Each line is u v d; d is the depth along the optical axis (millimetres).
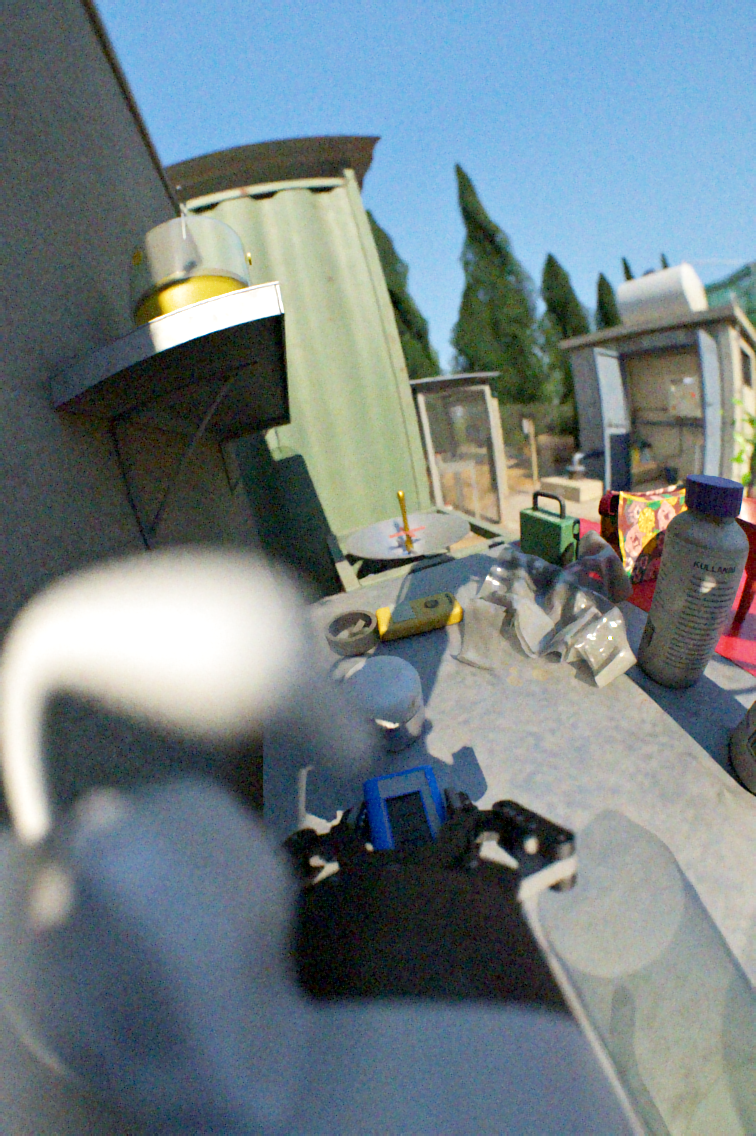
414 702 201
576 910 69
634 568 303
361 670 224
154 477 307
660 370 2981
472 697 245
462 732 214
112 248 155
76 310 130
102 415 193
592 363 3098
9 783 50
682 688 159
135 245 203
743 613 166
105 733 132
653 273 1751
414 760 201
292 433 937
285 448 949
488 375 2418
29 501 109
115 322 199
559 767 157
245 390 405
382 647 343
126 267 196
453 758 194
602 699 192
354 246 716
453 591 422
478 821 109
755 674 120
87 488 174
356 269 762
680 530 145
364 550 798
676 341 1727
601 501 303
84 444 170
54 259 82
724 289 1306
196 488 461
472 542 2811
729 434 1580
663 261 5414
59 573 132
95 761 112
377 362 921
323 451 1003
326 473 1032
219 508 583
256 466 961
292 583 1137
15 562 94
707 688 144
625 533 292
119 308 202
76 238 94
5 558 87
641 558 298
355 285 797
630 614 268
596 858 90
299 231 647
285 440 939
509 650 286
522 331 5293
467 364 6272
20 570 98
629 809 106
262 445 929
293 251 679
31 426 107
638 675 195
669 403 2978
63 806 73
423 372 5544
